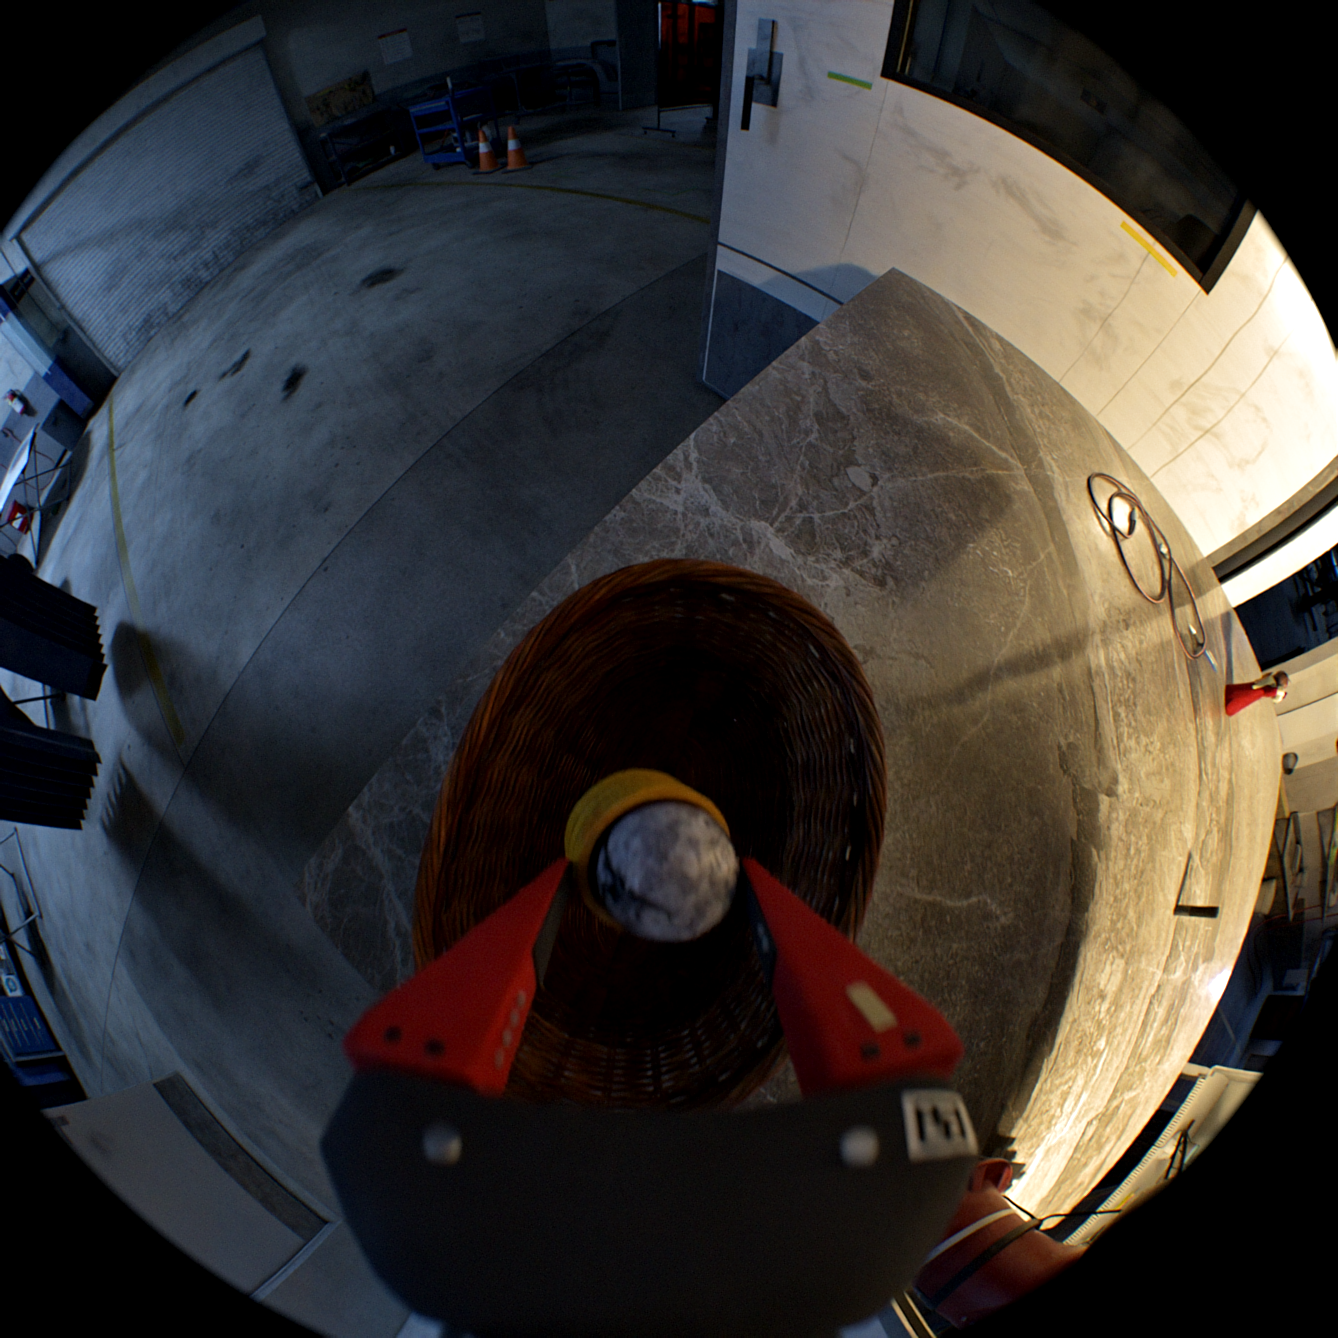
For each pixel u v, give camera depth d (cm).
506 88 331.4
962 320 55.4
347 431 157.0
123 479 170.9
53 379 133.1
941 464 45.3
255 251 273.7
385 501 144.9
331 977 99.4
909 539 42.3
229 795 115.6
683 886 13.9
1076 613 39.7
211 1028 85.6
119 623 137.6
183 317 246.7
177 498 156.7
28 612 70.9
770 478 44.5
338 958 101.6
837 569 41.4
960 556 41.8
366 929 32.7
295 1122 75.9
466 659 127.7
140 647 133.0
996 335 54.9
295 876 108.8
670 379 156.8
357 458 151.9
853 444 45.9
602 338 165.3
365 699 124.9
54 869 94.2
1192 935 23.6
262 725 122.8
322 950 102.0
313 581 137.1
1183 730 34.1
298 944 102.0
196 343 213.2
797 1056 7.4
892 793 35.5
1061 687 37.3
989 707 37.1
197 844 109.7
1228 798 29.2
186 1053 77.4
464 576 135.2
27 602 71.6
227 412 172.4
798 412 47.2
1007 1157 18.5
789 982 9.1
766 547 42.2
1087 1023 24.3
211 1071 77.1
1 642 52.3
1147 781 33.0
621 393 155.0
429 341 171.3
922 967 30.5
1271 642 115.5
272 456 157.0
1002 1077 24.4
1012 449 46.5
